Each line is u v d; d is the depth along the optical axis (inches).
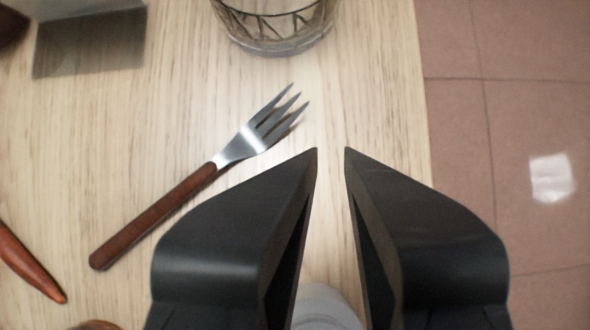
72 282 12.11
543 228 47.25
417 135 12.65
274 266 3.32
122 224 12.39
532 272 46.41
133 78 13.14
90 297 12.03
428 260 2.77
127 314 11.94
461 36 51.44
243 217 3.44
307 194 4.95
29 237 12.36
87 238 12.34
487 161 48.78
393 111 12.78
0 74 13.35
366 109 12.81
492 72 50.59
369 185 4.13
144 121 12.90
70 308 11.97
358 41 13.17
